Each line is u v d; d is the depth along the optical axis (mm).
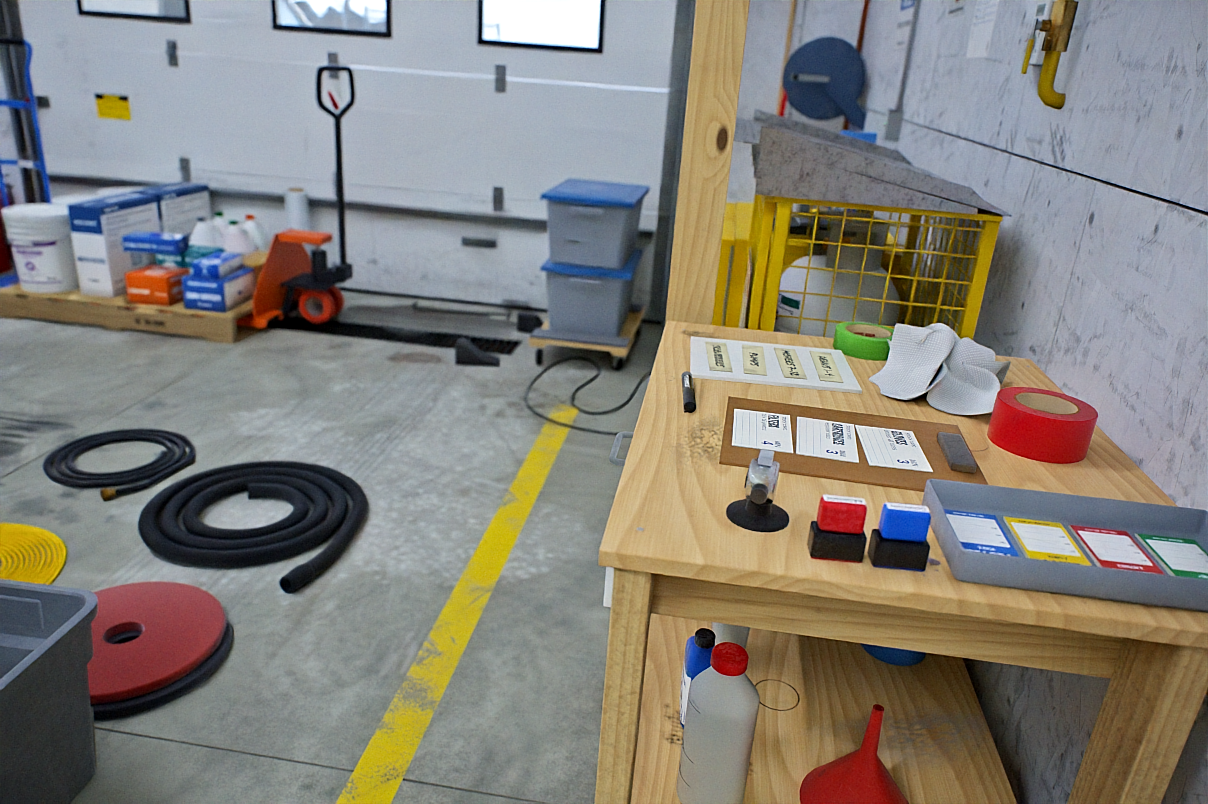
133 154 4893
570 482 2958
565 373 3973
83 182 4948
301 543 2415
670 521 906
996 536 908
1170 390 1079
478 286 4886
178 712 1837
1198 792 929
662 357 1411
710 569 835
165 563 2344
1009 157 1809
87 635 1555
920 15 2907
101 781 1656
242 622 2132
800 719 1345
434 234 4813
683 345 1480
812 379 1343
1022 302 1633
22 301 4108
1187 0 1149
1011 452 1139
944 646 943
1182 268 1084
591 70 4389
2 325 4049
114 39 4674
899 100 3007
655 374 1332
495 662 2058
